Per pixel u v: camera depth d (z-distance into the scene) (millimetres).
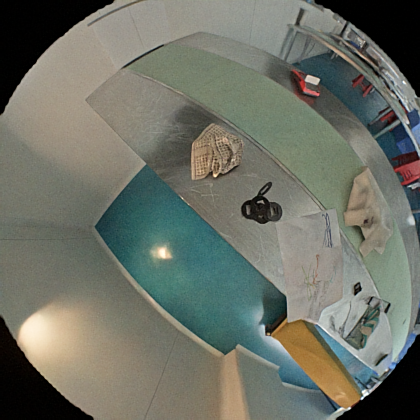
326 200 334
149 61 407
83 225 1000
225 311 1029
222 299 1040
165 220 1107
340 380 233
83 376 194
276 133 354
